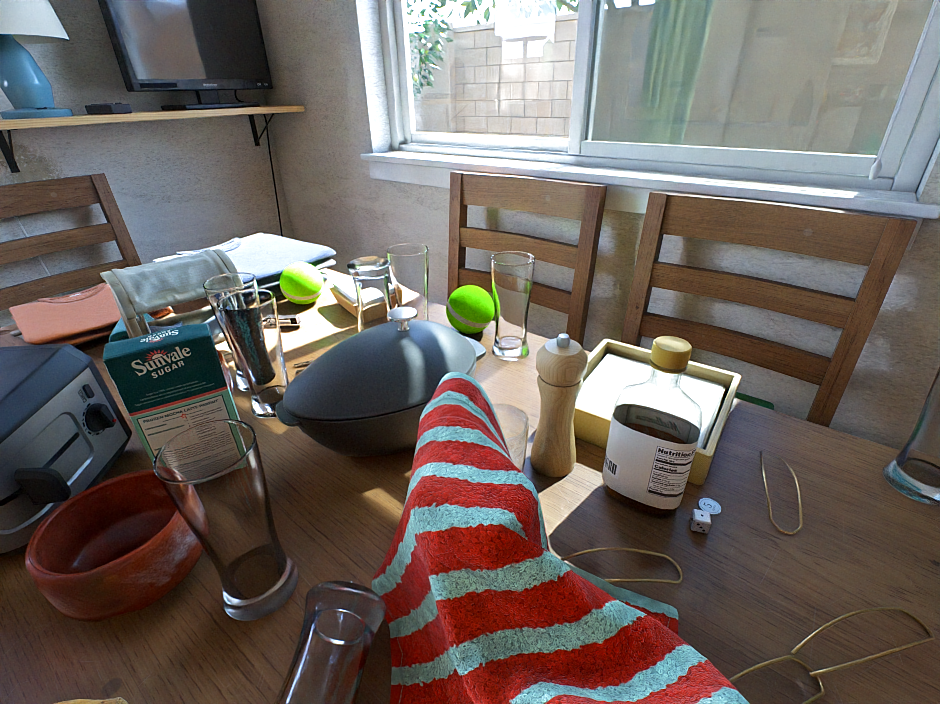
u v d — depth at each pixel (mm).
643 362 676
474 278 1244
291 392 518
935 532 440
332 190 1635
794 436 567
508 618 251
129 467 542
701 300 996
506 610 251
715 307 984
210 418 485
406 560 314
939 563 411
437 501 270
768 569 411
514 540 248
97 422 497
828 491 489
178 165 1513
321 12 1338
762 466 505
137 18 1201
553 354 451
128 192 1428
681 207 881
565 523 461
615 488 472
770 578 404
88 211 1365
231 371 727
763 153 890
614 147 1059
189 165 1539
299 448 566
